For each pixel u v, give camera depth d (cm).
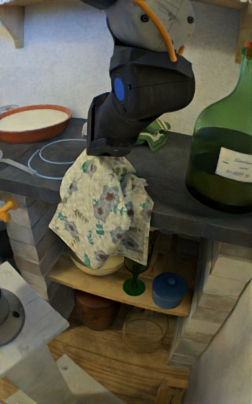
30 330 33.9
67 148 74.0
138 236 57.3
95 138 38.7
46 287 90.3
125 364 102.4
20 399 80.9
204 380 72.7
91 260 59.1
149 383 95.0
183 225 52.9
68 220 57.6
